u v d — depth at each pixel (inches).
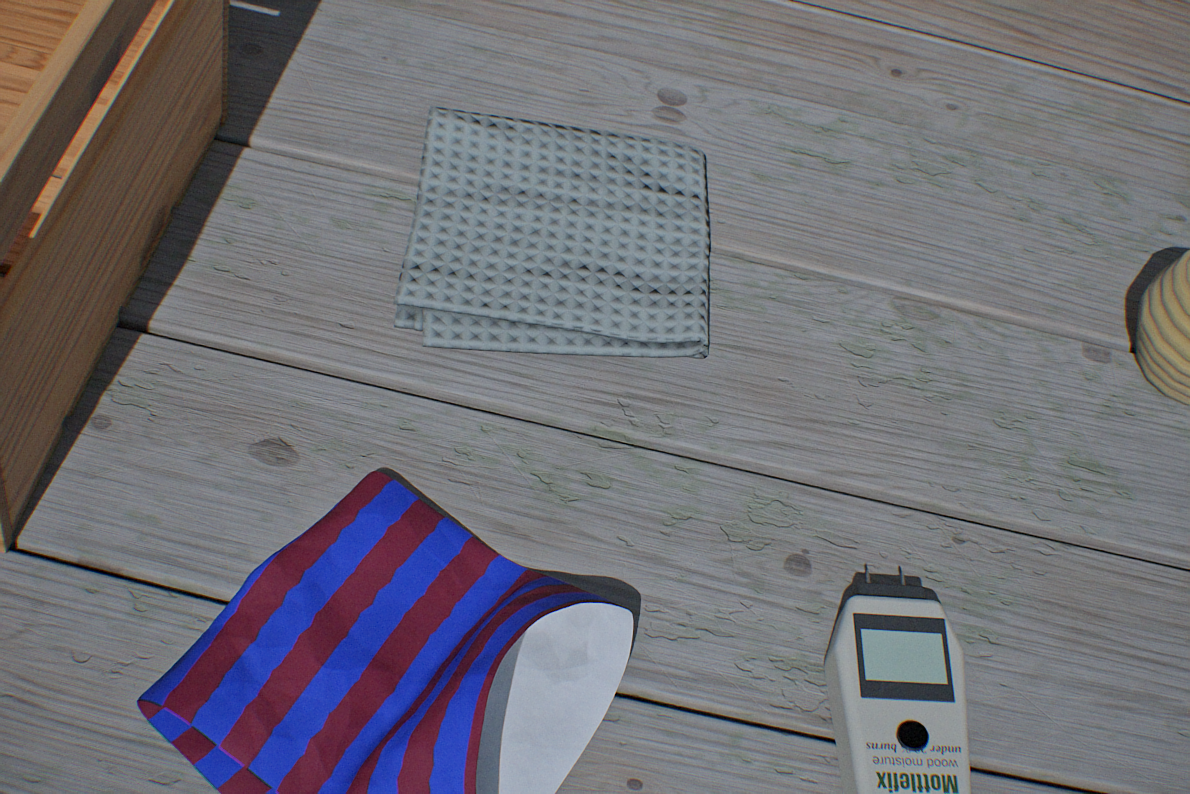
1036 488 36.82
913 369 38.26
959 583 35.10
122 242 34.36
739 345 37.90
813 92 43.45
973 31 41.25
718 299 38.59
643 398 36.66
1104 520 36.59
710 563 34.50
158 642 31.60
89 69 29.69
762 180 41.01
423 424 35.44
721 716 32.88
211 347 36.13
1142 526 36.64
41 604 31.65
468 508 34.41
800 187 41.07
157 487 33.58
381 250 37.97
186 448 34.21
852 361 38.12
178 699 30.13
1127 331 39.98
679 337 36.89
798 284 39.22
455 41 42.27
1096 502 36.84
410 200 38.96
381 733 31.01
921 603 33.37
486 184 38.95
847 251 40.07
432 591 32.84
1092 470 37.34
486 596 33.18
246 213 38.02
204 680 30.39
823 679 33.31
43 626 31.39
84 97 29.85
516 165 39.42
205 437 34.44
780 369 37.68
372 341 36.47
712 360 37.54
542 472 35.18
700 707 32.76
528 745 31.53
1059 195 42.34
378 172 39.54
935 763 31.32
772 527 35.23
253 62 40.85
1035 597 35.17
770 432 36.63
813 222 40.45
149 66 33.23
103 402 34.54
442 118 39.83
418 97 40.94
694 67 43.47
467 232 38.01
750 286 38.96
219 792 29.95
